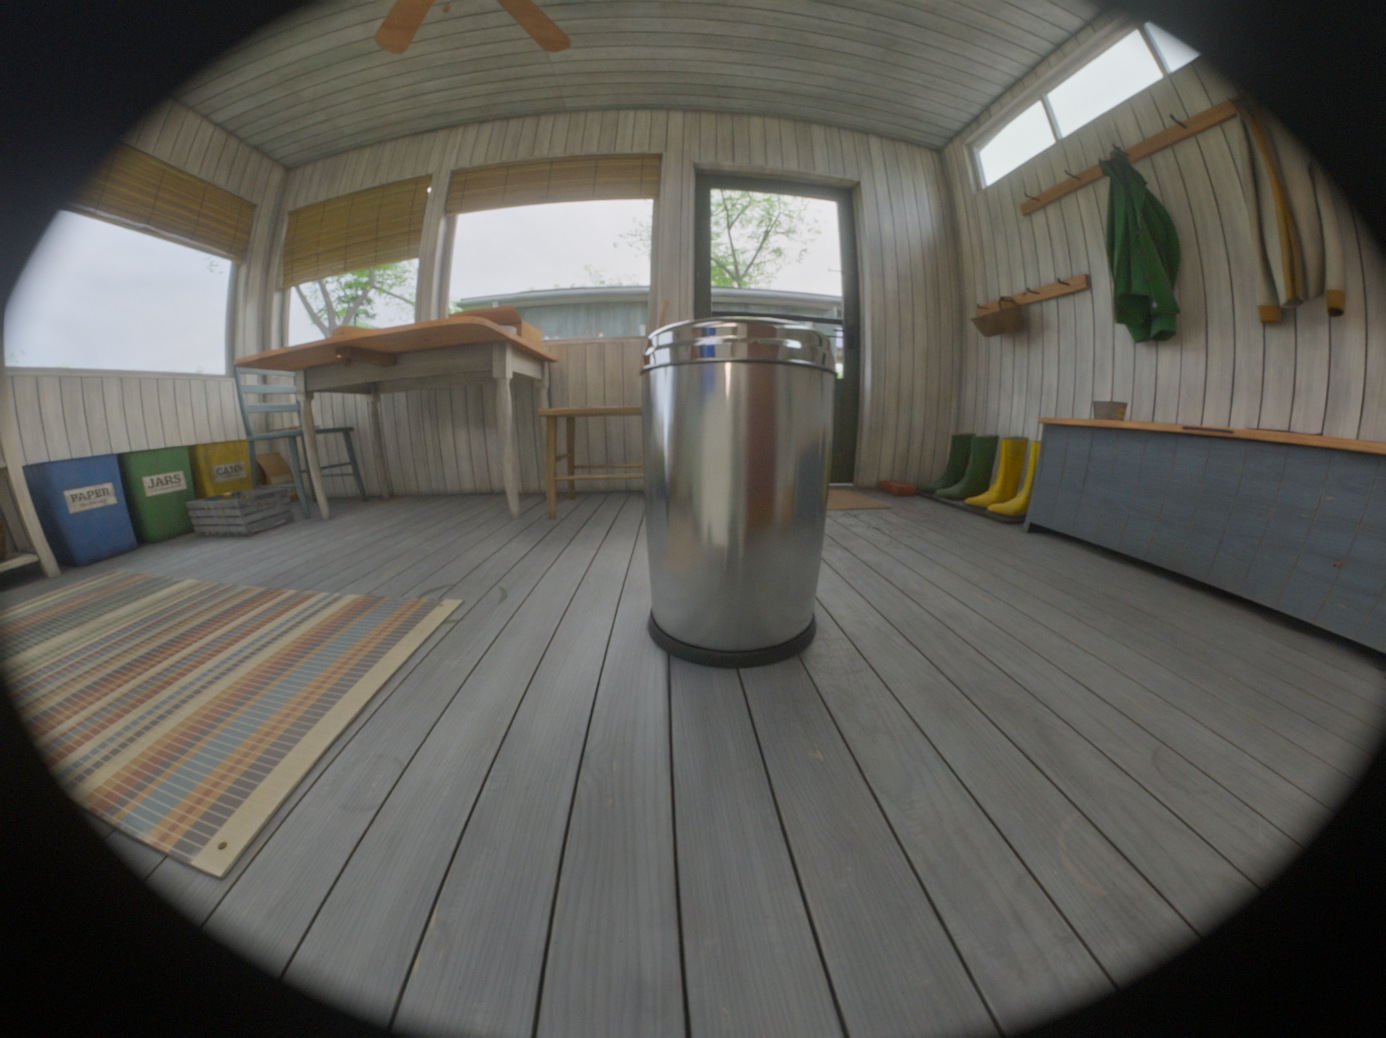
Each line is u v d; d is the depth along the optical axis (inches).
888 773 10.84
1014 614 21.98
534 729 13.28
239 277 40.84
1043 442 37.54
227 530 33.65
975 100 33.86
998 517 46.19
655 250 58.86
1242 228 13.83
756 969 3.93
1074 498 33.58
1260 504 14.66
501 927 4.58
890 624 22.37
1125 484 27.26
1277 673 9.00
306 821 6.08
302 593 22.24
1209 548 18.76
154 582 18.34
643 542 39.76
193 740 6.97
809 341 15.12
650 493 18.56
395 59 21.23
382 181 44.27
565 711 14.67
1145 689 11.98
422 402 60.33
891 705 14.83
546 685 16.43
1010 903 4.57
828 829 8.62
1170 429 21.53
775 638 18.76
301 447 59.11
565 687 16.41
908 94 36.46
